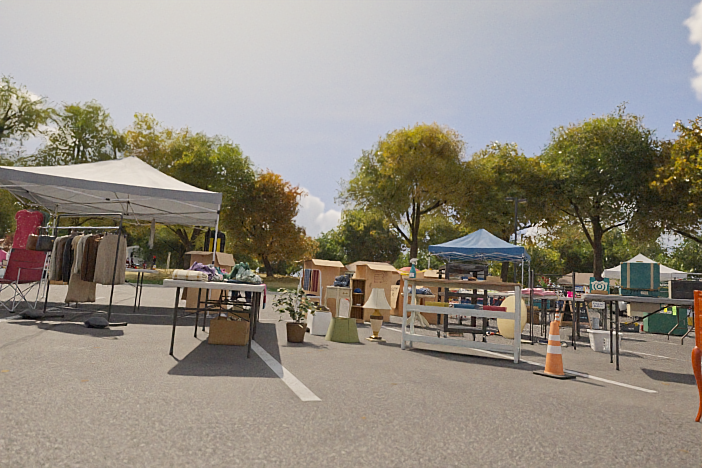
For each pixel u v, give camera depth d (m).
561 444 1.979
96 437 1.697
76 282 5.461
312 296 7.887
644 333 11.362
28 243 5.859
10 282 6.323
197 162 37.071
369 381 3.081
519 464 1.704
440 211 48.813
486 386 3.174
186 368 3.116
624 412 2.661
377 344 5.260
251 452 1.648
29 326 4.825
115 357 3.354
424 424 2.147
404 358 4.275
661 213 36.242
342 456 1.667
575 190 38.437
